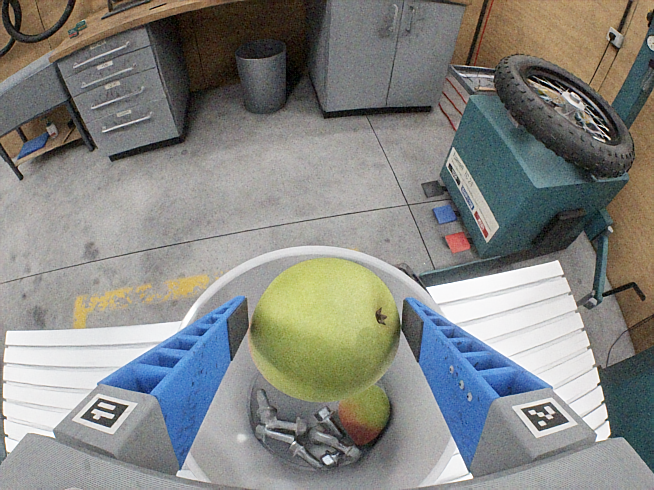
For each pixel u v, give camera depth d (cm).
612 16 89.4
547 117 81.1
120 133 156.1
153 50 124.0
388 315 15.8
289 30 192.2
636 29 78.2
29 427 38.2
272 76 175.8
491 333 54.6
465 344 10.5
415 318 13.7
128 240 148.8
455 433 8.5
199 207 160.1
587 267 151.4
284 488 30.4
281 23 186.0
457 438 8.3
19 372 43.6
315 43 171.0
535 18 147.9
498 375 8.0
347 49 151.1
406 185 172.2
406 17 138.0
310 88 216.0
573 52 131.0
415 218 161.4
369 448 43.9
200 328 11.6
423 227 158.9
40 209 157.7
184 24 165.9
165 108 153.7
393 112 203.7
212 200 162.6
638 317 123.3
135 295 134.4
